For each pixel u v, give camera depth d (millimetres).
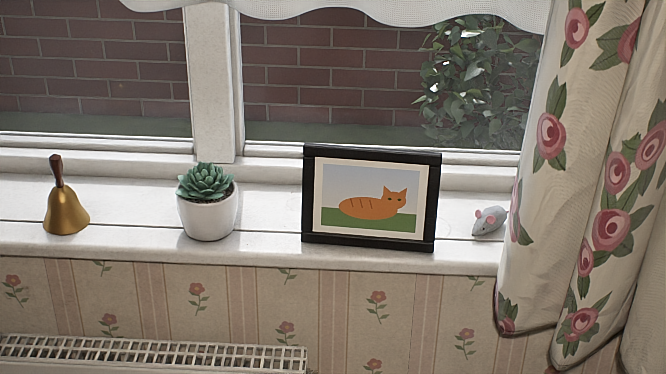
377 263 1179
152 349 1358
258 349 1300
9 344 1293
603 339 1102
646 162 918
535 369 1343
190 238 1207
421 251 1184
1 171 1338
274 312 1306
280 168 1312
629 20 891
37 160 1325
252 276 1271
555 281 1084
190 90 1280
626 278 1035
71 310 1323
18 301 1319
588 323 1037
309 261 1183
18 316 1335
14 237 1202
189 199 1194
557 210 1006
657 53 838
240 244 1198
